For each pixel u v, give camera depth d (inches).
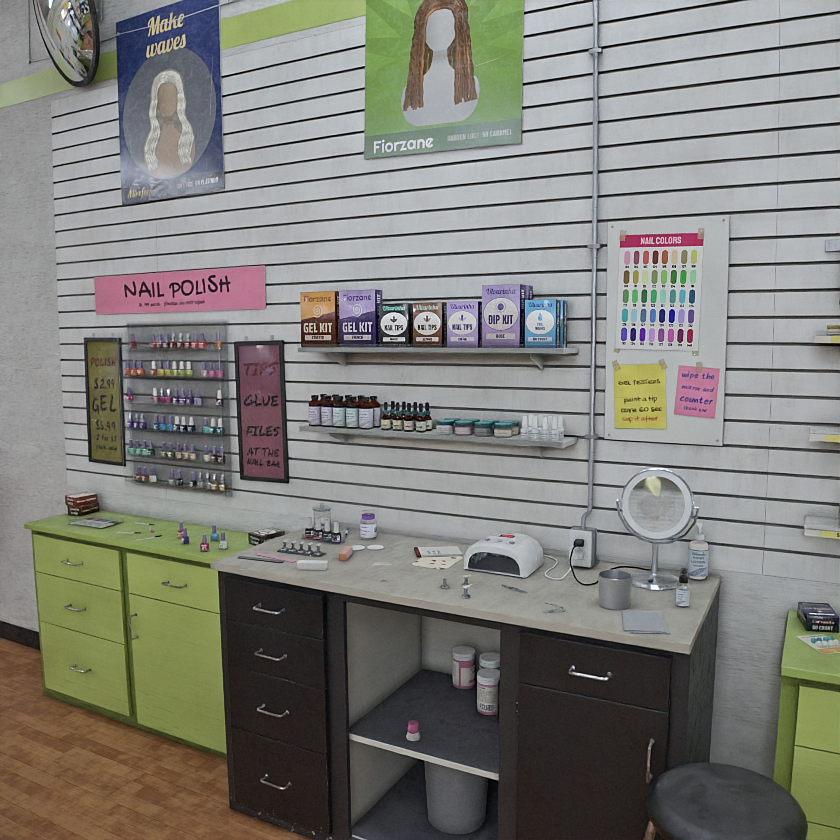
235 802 102.87
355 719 96.64
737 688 92.12
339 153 110.88
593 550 95.23
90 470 143.02
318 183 113.07
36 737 121.41
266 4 114.32
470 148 101.42
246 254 120.61
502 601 83.63
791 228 84.50
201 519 130.76
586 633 75.78
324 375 115.91
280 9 113.16
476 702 101.61
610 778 76.54
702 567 89.49
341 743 93.17
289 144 115.42
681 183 89.52
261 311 120.30
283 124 115.58
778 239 85.25
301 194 114.66
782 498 87.78
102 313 136.99
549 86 95.63
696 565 89.59
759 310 86.96
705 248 88.66
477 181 101.43
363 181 109.48
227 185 121.08
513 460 103.00
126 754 116.97
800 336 85.21
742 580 90.71
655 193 91.51
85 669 128.88
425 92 103.32
